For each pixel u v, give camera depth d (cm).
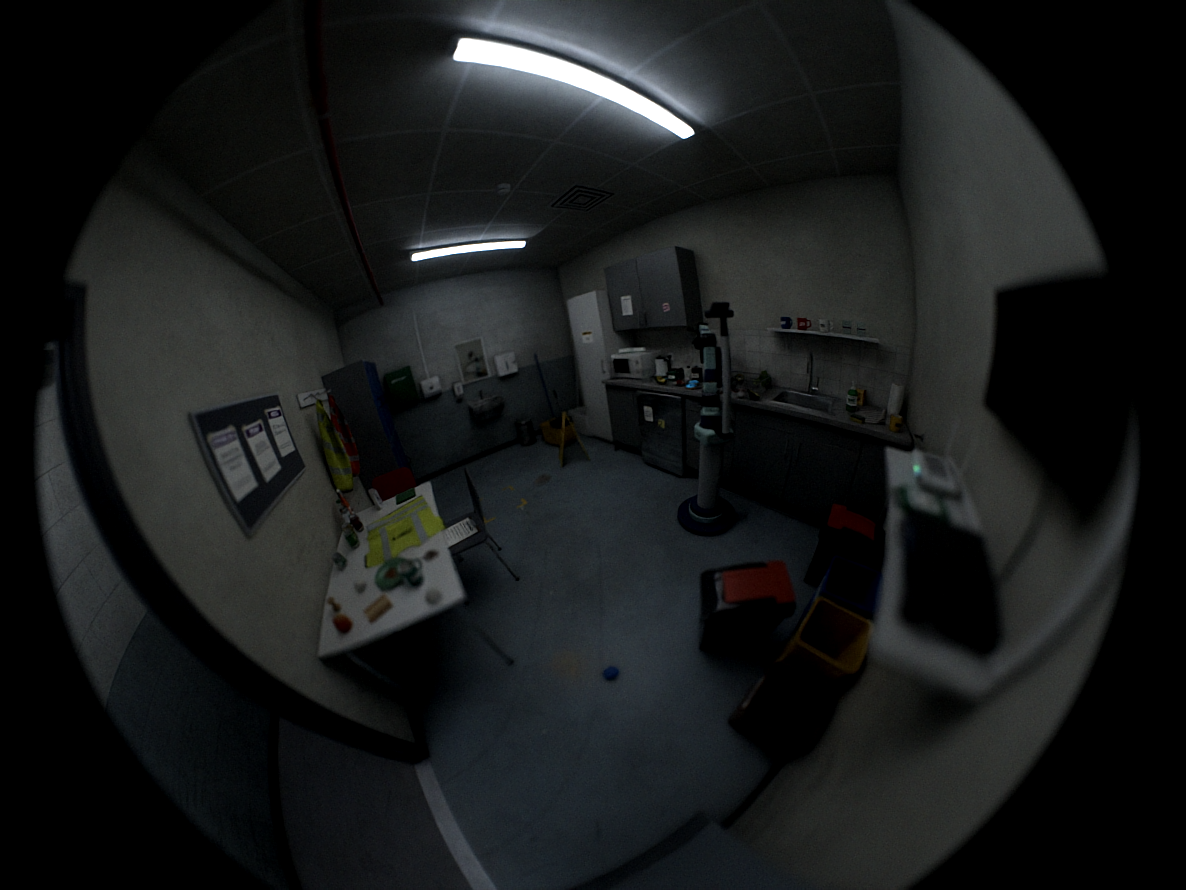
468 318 322.7
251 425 56.3
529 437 397.8
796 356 169.8
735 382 208.1
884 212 56.8
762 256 153.7
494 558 195.3
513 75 30.9
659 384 245.1
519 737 72.2
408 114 33.8
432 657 112.4
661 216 202.3
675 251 186.9
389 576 89.7
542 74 32.9
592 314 285.1
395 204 93.3
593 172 118.2
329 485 130.6
